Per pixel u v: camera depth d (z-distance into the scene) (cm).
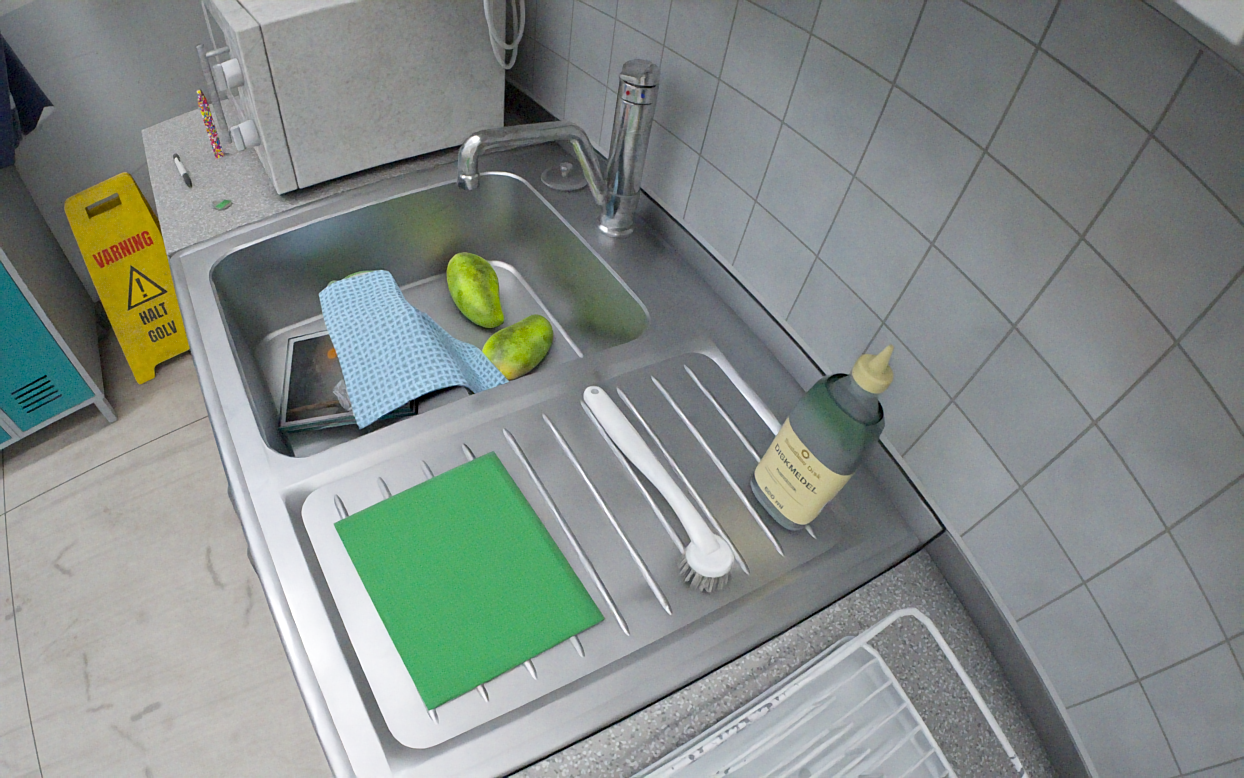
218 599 153.4
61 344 143.8
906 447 55.0
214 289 72.8
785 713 50.4
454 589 56.0
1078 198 27.7
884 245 46.5
